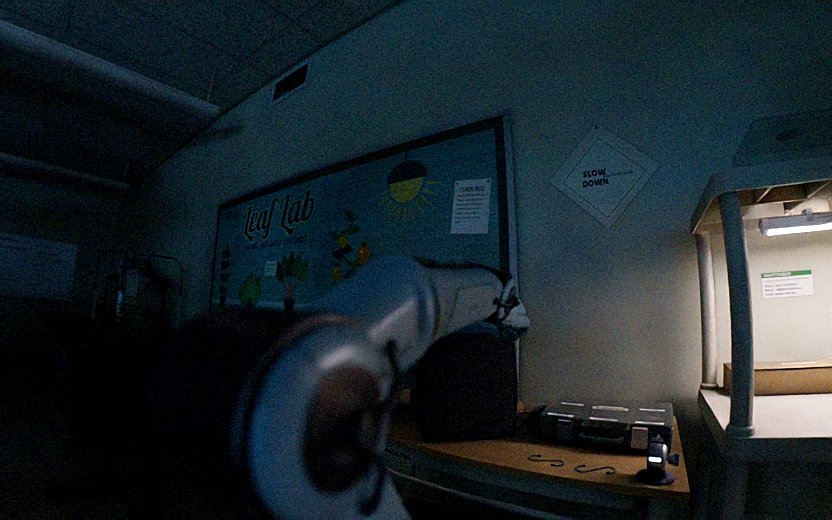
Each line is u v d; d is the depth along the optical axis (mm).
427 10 1753
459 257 1397
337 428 151
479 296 426
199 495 1816
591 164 1155
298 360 143
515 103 1370
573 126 1216
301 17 1993
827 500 555
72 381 925
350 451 157
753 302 800
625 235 1061
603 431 697
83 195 5032
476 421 811
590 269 1112
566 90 1248
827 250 687
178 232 3343
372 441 158
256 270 2252
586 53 1216
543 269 1208
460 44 1583
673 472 527
